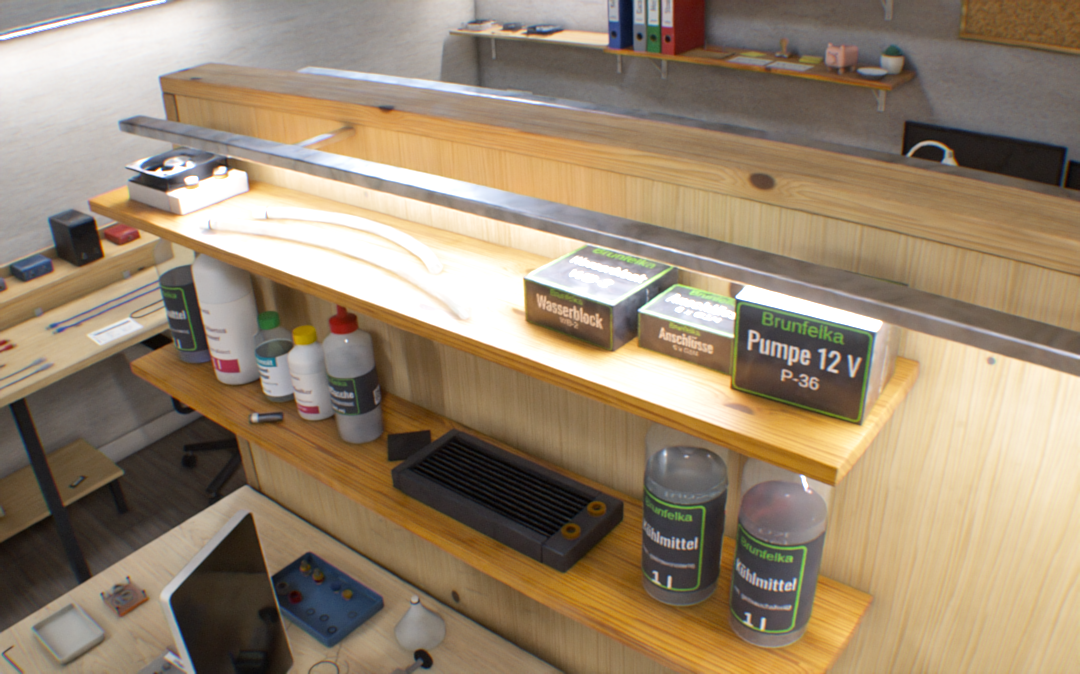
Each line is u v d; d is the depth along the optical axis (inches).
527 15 166.07
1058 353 23.75
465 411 51.26
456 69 174.22
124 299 114.67
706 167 35.04
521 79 173.24
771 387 30.58
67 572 115.47
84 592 62.42
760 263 29.59
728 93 146.93
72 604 60.63
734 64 132.24
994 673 35.49
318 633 57.58
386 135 46.25
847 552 38.17
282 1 139.71
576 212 34.39
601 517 42.21
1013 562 33.07
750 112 145.82
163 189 50.74
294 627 59.25
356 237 45.85
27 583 113.51
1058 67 112.53
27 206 116.89
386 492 46.56
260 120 52.78
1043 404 30.02
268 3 137.83
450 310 38.07
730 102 147.39
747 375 30.95
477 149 42.61
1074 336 24.31
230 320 54.60
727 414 30.24
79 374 129.83
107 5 117.59
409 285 40.45
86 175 122.57
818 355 29.01
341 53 151.89
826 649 35.60
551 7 161.97
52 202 119.63
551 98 50.19
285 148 44.45
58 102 116.26
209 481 132.99
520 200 35.84
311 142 45.68
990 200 30.50
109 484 124.73
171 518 125.43
